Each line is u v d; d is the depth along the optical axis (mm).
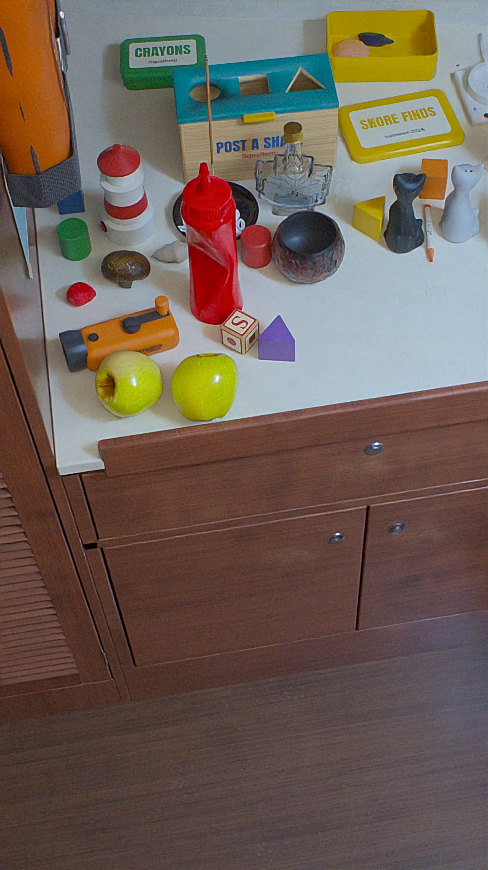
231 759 1916
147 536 1536
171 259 1495
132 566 1594
